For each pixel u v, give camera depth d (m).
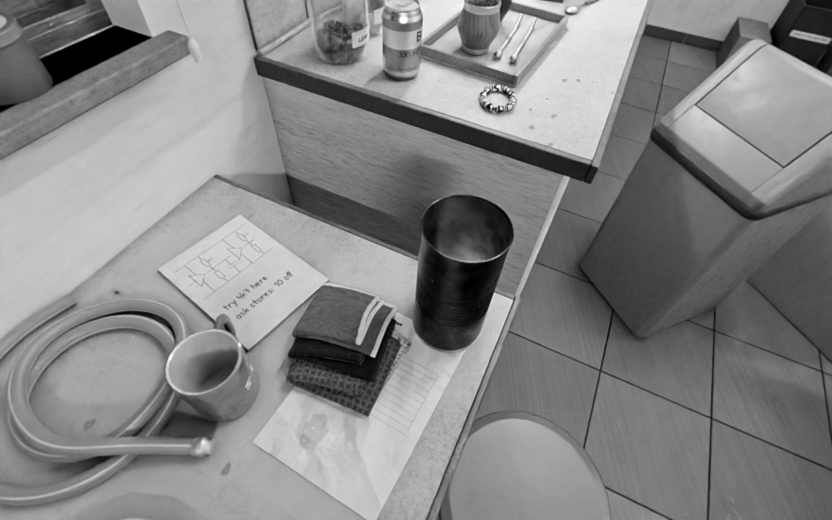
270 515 0.459
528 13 0.931
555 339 1.456
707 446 1.258
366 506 0.468
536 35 0.872
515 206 0.757
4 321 0.552
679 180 1.143
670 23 2.902
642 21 0.954
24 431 0.470
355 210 0.972
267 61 0.762
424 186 0.822
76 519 0.448
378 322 0.575
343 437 0.511
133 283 0.633
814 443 1.280
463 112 0.693
